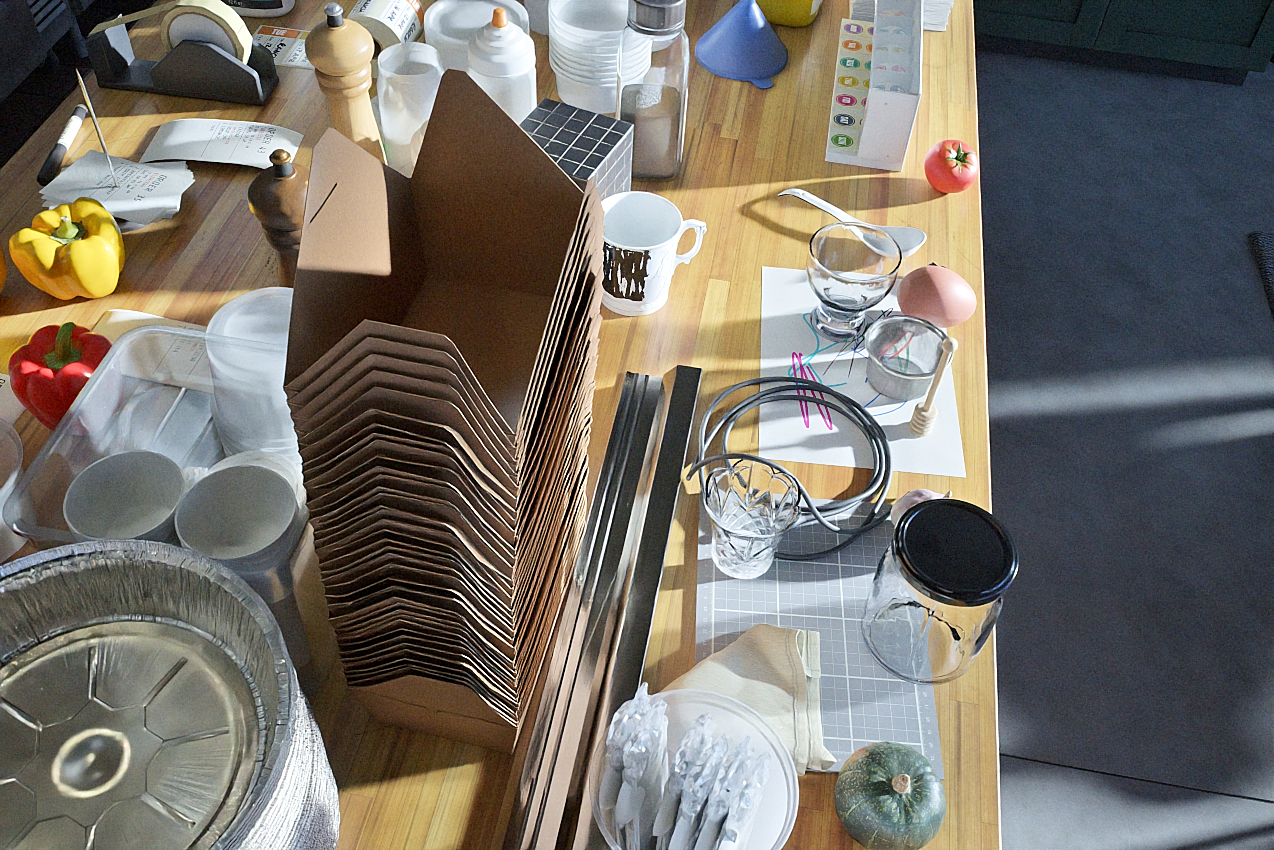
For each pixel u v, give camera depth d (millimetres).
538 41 1426
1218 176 3128
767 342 1086
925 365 1074
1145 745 1989
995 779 804
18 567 649
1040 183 3068
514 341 673
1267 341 2692
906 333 1102
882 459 989
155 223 1164
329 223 583
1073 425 2486
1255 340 2693
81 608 670
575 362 636
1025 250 2877
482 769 793
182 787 609
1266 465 2433
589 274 575
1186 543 2286
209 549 749
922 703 837
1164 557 2260
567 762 798
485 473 549
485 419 532
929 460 997
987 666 864
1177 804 1919
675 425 984
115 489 765
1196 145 3223
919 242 1160
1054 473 2393
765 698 826
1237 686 2074
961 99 1380
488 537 596
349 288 612
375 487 578
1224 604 2192
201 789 609
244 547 756
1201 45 3314
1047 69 3456
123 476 765
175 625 676
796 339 1090
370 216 626
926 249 1188
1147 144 3215
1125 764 1964
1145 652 2114
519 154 644
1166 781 1946
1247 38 3282
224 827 597
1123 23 3310
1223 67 3412
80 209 1068
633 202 1090
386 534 606
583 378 609
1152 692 2059
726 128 1317
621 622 852
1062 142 3202
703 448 984
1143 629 2147
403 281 676
